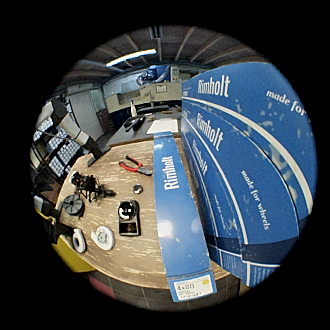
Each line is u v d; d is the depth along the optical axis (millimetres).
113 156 393
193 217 143
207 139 137
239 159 69
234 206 76
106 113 2742
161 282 73
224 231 88
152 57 1168
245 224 53
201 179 189
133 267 99
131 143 498
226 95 60
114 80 1782
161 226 133
